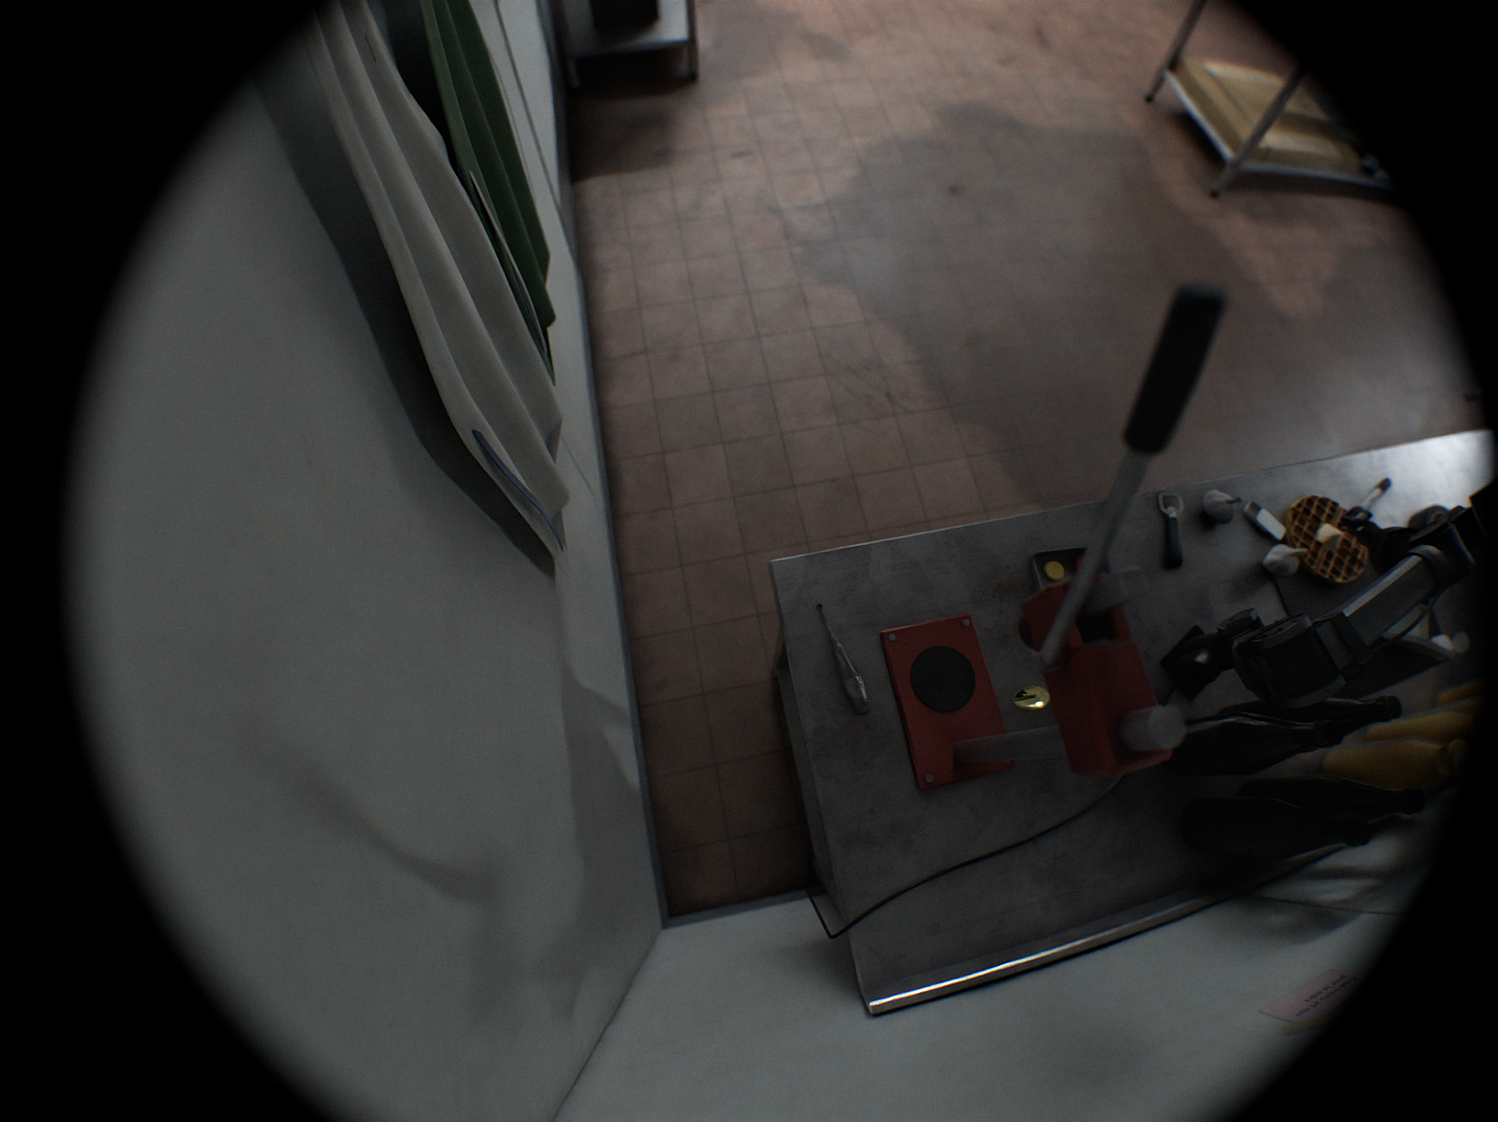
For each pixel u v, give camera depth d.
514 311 0.962
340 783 0.414
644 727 1.780
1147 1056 0.501
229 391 0.362
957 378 2.208
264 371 0.402
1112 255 2.449
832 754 0.916
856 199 2.470
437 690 0.601
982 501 2.056
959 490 2.065
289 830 0.350
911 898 0.857
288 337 0.436
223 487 0.347
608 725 1.387
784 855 1.687
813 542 1.984
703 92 2.659
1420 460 1.146
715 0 2.924
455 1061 0.461
